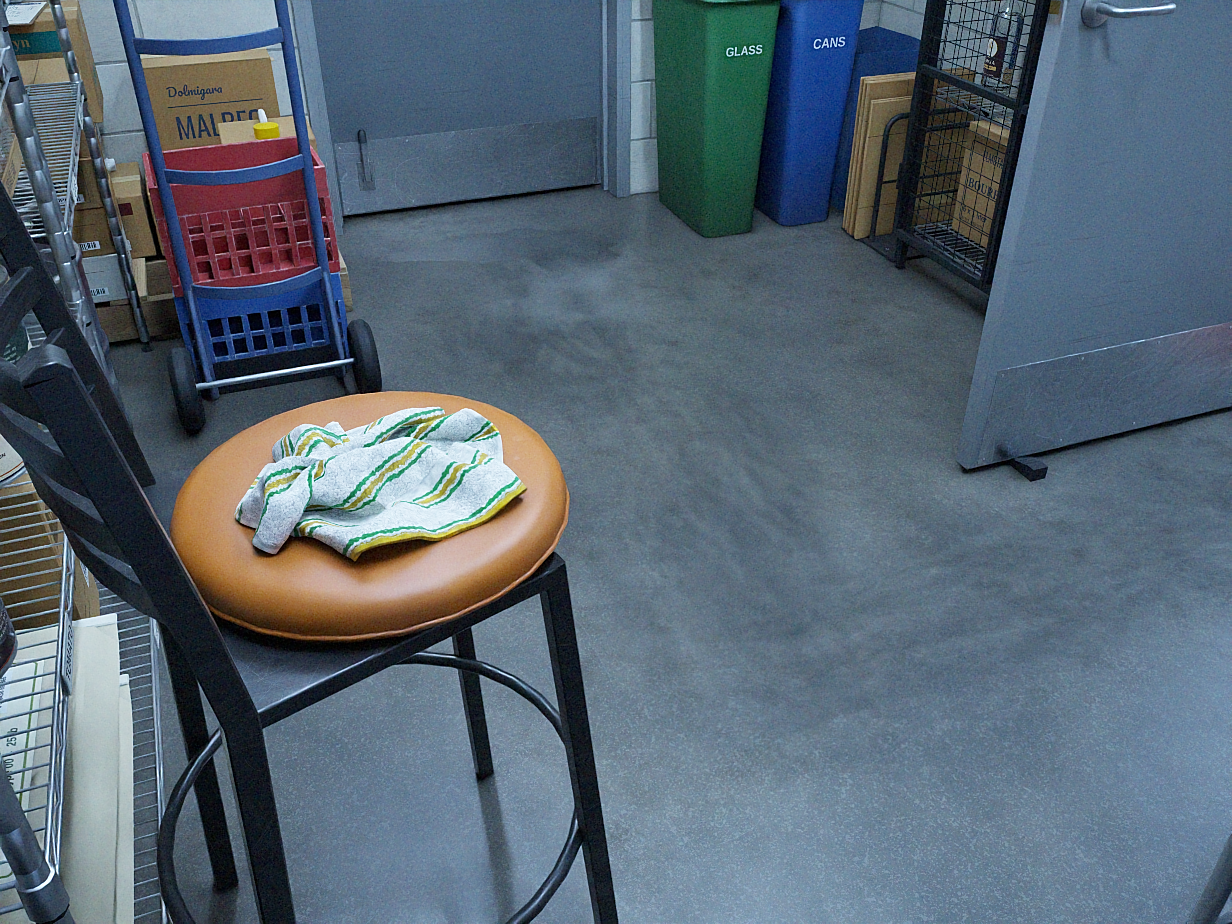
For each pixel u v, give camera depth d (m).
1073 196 2.152
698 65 3.386
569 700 1.170
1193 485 2.445
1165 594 2.130
